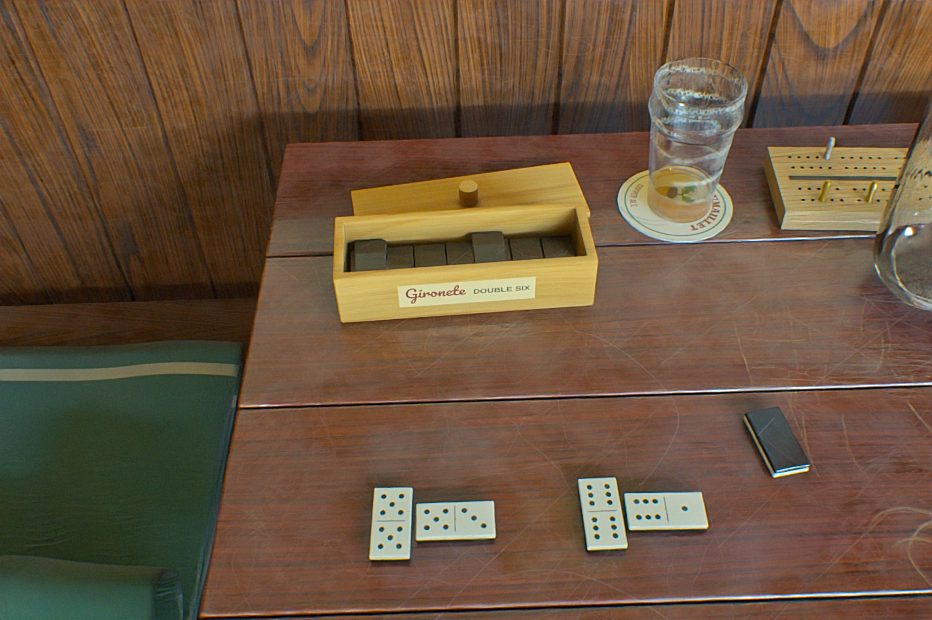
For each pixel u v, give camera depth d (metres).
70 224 1.065
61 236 1.078
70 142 0.985
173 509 0.886
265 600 0.536
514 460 0.599
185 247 1.096
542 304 0.687
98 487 0.905
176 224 1.069
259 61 0.917
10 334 1.067
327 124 0.974
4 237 1.077
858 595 0.532
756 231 0.745
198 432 0.946
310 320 0.688
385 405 0.632
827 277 0.707
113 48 0.902
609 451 0.602
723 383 0.638
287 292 0.709
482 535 0.553
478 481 0.589
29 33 0.888
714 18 0.894
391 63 0.922
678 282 0.707
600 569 0.545
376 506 0.568
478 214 0.698
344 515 0.574
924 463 0.590
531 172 0.787
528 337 0.671
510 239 0.713
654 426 0.615
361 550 0.557
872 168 0.765
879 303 0.687
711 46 0.916
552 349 0.663
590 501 0.567
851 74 0.943
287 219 0.768
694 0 0.879
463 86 0.943
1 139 0.977
